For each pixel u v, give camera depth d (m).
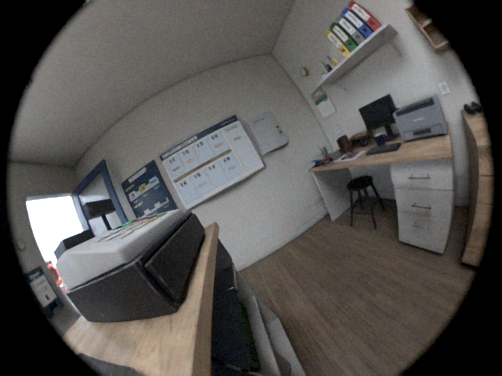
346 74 0.989
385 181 1.196
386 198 1.248
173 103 1.486
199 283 0.218
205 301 0.181
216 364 0.097
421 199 0.450
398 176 0.587
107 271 0.139
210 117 1.571
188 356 0.069
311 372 0.258
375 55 0.587
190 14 0.613
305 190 1.775
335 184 1.604
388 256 0.686
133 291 0.136
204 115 1.558
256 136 1.575
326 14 0.613
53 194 0.671
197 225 0.469
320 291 0.832
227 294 0.334
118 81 0.842
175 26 0.673
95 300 0.113
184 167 1.515
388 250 0.729
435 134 0.339
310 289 0.904
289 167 1.735
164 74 1.210
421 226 0.448
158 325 0.123
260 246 1.684
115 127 1.339
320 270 1.039
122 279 0.134
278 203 1.715
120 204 1.269
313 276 1.020
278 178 1.712
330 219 1.679
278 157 1.710
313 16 0.731
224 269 0.434
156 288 0.149
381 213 1.131
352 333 0.380
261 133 1.584
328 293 0.773
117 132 1.350
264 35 1.252
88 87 0.588
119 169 1.373
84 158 1.228
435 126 0.318
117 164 1.366
